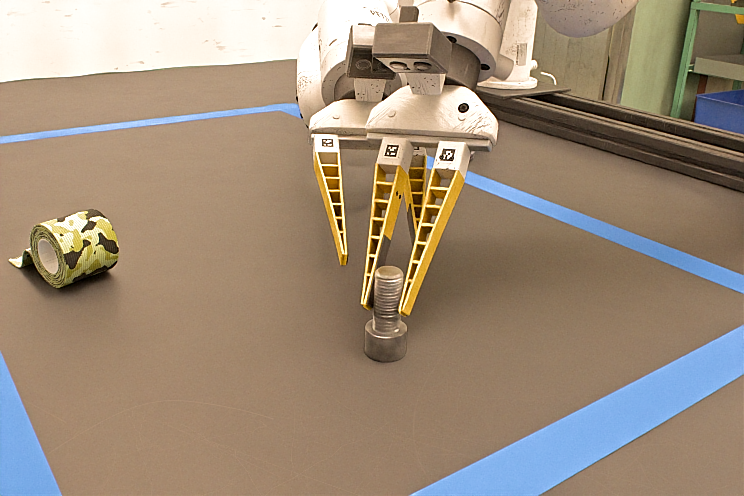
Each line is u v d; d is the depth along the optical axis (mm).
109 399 452
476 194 857
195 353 507
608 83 4212
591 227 770
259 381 478
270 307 575
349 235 722
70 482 381
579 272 661
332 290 607
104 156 944
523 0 1209
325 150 585
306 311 571
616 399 473
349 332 543
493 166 970
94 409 442
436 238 505
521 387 483
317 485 388
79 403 447
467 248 703
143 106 1227
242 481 389
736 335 560
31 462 394
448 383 485
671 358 525
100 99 1268
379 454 414
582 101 1217
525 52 1251
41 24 1406
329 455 412
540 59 4604
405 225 754
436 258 677
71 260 569
